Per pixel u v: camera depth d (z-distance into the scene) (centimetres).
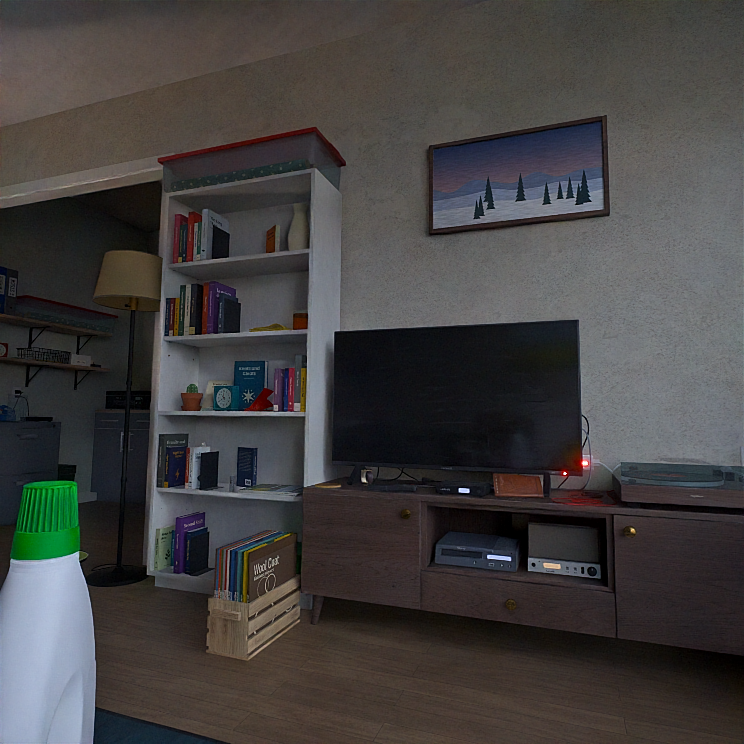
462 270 224.8
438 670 159.3
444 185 228.7
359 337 216.5
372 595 182.0
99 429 460.9
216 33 253.9
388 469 227.9
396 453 206.3
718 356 189.1
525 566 180.1
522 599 165.1
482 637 183.7
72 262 448.7
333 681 151.9
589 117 212.5
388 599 180.0
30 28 252.1
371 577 182.8
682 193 198.1
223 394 233.8
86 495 455.3
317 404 217.1
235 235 263.1
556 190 212.0
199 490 226.7
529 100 221.7
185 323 237.8
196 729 128.0
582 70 215.2
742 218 190.5
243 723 130.7
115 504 444.1
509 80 225.5
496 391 195.2
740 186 191.7
